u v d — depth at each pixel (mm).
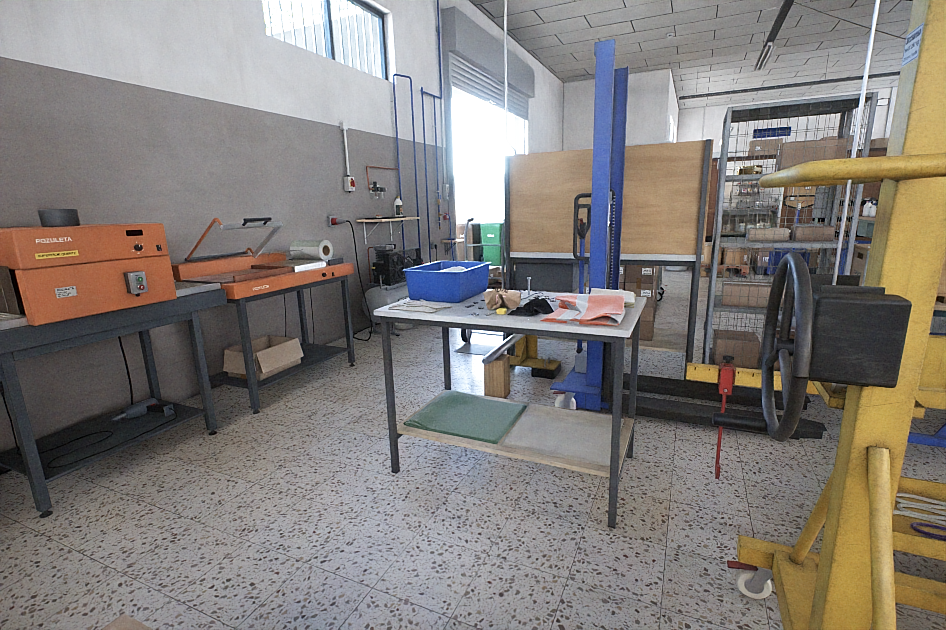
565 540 1813
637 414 2777
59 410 2627
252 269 3370
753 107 2815
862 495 916
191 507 2085
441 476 2264
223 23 3345
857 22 8055
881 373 783
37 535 1936
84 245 2079
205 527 1950
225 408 3120
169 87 3040
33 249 1920
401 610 1521
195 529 1940
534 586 1600
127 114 2830
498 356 3094
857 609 965
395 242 5464
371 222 5032
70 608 1572
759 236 3090
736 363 3243
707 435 2582
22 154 2408
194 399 3286
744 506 1983
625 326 1714
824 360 812
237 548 1823
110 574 1713
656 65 10221
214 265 3161
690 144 3000
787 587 1304
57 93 2520
